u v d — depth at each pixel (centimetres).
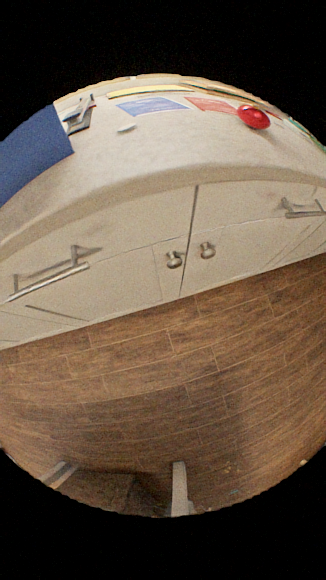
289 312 99.6
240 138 16.5
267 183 22.4
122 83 22.0
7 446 79.5
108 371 99.0
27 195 16.1
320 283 101.5
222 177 17.4
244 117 15.1
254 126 16.2
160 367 98.3
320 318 96.8
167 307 104.5
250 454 80.8
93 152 16.7
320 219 38.7
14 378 99.3
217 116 18.3
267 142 16.5
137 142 16.5
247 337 98.7
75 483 55.6
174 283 65.2
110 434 90.6
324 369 88.6
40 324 63.9
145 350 100.5
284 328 97.9
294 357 93.7
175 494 46.8
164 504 69.5
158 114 18.5
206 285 87.9
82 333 103.9
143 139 16.6
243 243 48.3
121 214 23.6
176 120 17.7
